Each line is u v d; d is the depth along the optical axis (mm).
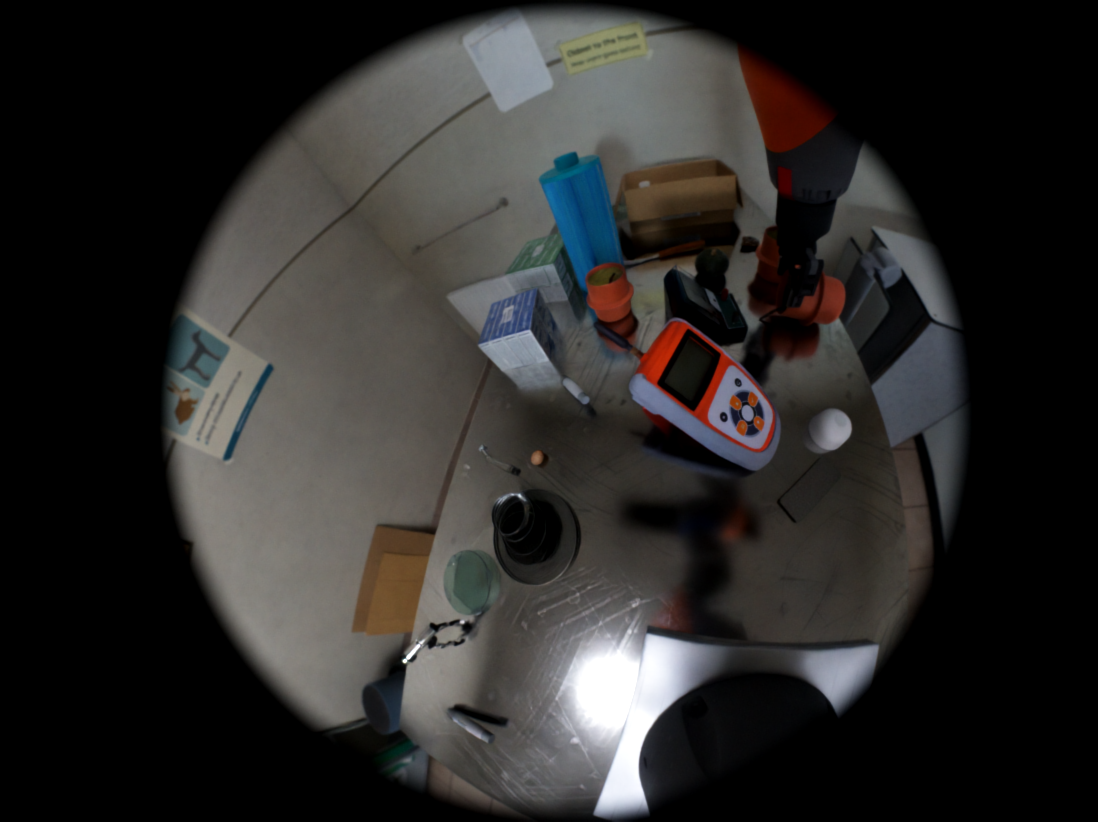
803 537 213
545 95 478
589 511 327
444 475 1525
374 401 1092
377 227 954
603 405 399
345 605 822
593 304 455
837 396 260
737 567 230
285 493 679
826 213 163
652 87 413
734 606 211
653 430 348
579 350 477
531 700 223
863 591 151
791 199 177
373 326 1064
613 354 442
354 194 773
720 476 285
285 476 687
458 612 315
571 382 414
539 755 177
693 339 260
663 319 439
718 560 242
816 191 143
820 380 280
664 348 250
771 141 136
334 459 895
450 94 461
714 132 484
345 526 909
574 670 232
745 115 401
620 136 573
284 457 690
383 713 583
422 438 1373
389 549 1091
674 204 504
